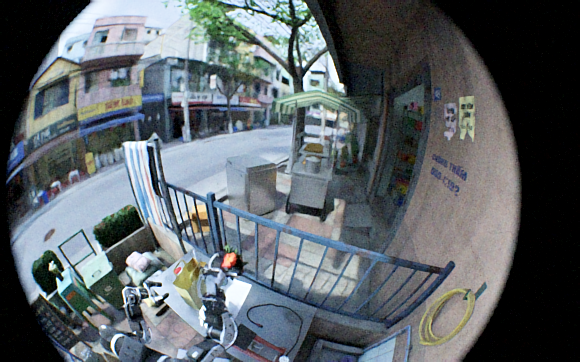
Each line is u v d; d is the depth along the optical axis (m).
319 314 0.966
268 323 0.744
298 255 0.850
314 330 1.067
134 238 1.731
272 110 2.095
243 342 0.529
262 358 0.501
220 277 0.474
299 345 0.609
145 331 0.403
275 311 0.817
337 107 2.628
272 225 0.845
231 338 0.402
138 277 1.220
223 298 0.457
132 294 0.454
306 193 2.650
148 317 1.116
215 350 0.332
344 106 2.065
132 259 1.273
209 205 1.032
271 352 0.579
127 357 0.162
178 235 1.186
